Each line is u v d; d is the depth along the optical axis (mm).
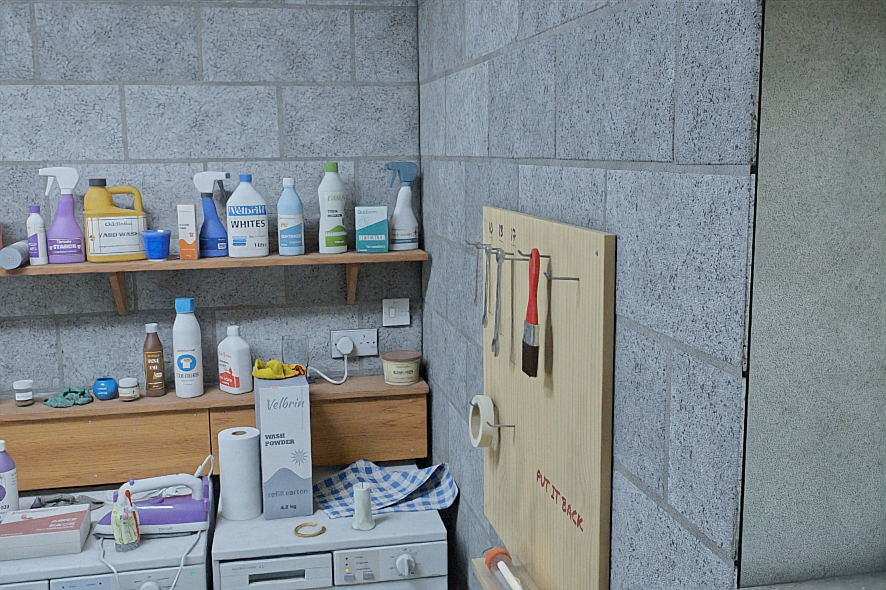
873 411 1042
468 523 2366
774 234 982
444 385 2584
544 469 1638
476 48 2072
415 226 2749
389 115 2765
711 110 1035
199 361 2644
